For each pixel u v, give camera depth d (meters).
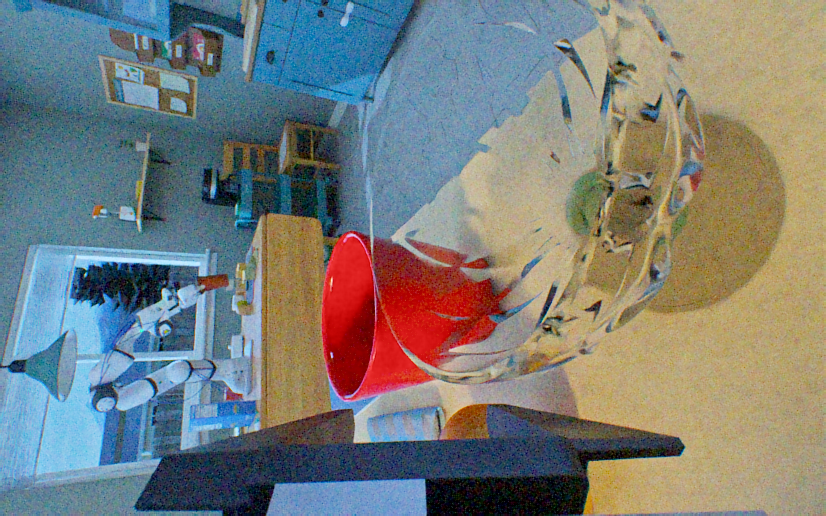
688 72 0.169
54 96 3.135
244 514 0.068
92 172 3.185
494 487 0.065
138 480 2.603
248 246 3.486
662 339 0.171
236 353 2.636
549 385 0.223
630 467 0.180
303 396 2.031
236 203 3.384
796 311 0.134
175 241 3.250
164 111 3.378
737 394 0.147
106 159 3.266
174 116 3.457
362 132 3.184
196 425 2.004
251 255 2.433
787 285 0.137
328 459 0.068
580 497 0.066
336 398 0.436
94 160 3.225
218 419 1.999
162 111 3.372
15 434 2.471
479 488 0.065
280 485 0.064
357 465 0.066
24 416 2.513
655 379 0.173
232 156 3.666
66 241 2.935
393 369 0.216
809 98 0.135
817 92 0.133
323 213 3.439
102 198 3.144
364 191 3.066
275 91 3.346
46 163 3.072
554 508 0.067
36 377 1.938
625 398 0.184
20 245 2.811
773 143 0.142
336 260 0.277
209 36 2.786
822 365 0.128
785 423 0.135
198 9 2.652
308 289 2.254
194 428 2.034
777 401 0.137
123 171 3.286
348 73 2.729
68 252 2.929
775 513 0.136
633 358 0.182
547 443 0.068
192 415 1.935
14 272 2.740
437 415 0.313
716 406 0.152
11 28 2.632
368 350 0.285
